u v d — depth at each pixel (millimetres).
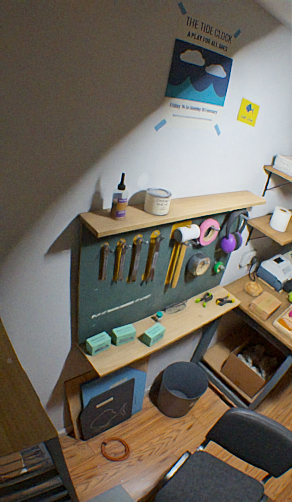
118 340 1176
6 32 441
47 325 1025
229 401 2034
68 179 781
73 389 1345
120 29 600
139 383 1682
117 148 825
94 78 652
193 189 1139
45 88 591
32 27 470
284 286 1799
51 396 1287
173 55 738
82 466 1433
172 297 1416
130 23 602
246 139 1181
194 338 1979
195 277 1454
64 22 507
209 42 776
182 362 1908
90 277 997
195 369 1902
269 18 842
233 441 1176
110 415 1629
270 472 1067
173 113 872
